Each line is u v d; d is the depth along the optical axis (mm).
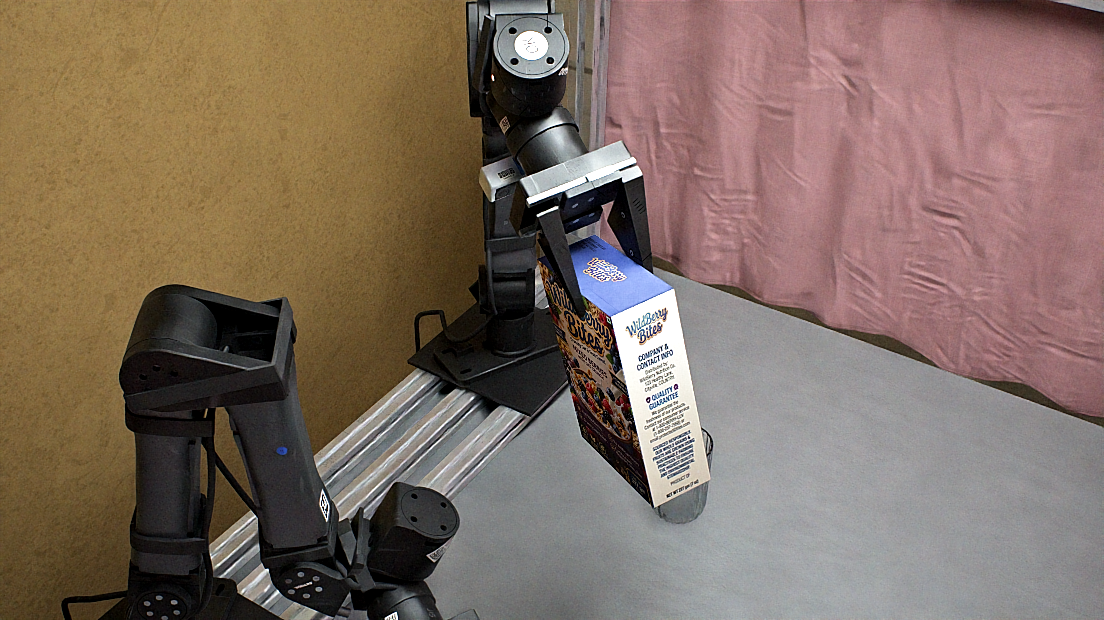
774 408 1543
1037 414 1542
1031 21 1338
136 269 1739
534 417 1522
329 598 1089
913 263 1589
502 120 1045
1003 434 1510
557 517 1384
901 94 1466
